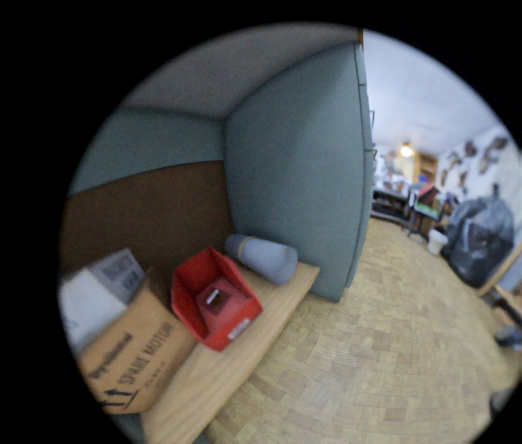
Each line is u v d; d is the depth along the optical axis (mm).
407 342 213
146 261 118
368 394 122
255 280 320
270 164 221
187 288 213
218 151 201
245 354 148
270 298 267
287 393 157
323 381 186
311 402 133
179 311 96
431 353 130
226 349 147
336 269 335
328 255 321
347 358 236
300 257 378
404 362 161
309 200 252
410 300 355
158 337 54
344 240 272
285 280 312
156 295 73
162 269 183
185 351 100
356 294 439
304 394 155
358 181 171
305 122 110
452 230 440
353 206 212
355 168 155
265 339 180
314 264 366
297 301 259
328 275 364
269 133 150
